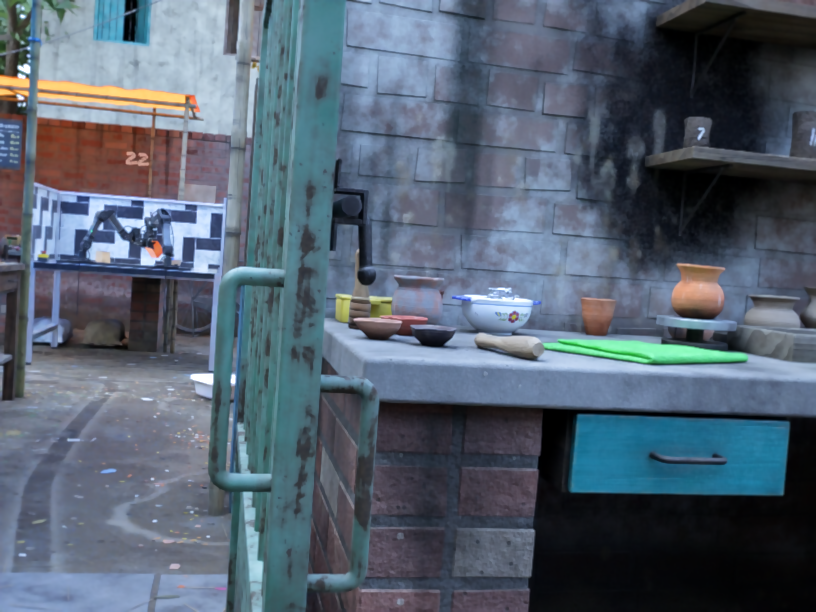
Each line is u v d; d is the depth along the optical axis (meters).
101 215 6.659
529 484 1.244
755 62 2.002
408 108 1.850
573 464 1.236
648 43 1.947
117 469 3.754
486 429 1.227
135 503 3.287
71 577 2.520
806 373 1.361
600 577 2.006
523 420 1.238
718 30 1.937
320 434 1.758
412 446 1.207
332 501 1.521
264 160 1.455
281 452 0.669
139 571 2.612
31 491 3.339
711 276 1.660
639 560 2.027
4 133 7.455
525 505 1.246
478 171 1.891
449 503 1.225
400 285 1.643
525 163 1.912
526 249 1.924
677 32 1.959
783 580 2.107
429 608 1.226
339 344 1.388
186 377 6.481
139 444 4.244
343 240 1.844
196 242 7.775
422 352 1.266
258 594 0.881
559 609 1.991
